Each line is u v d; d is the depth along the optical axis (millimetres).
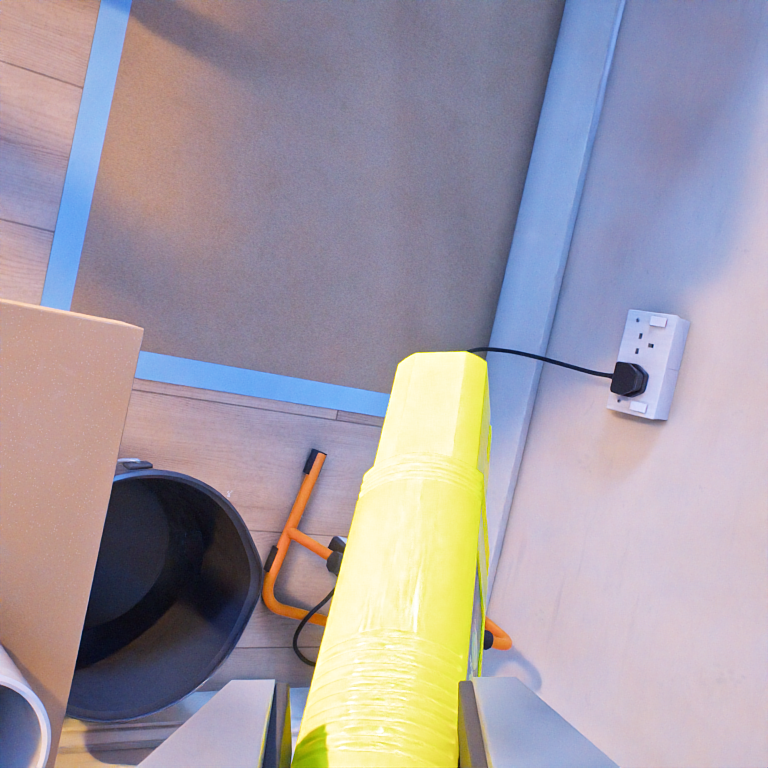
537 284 1606
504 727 119
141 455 1363
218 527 1253
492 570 1604
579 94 1592
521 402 1596
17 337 505
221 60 1332
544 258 1602
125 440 1346
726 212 1347
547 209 1613
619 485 1428
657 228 1441
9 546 520
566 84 1621
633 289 1462
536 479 1567
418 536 161
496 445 1629
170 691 1202
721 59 1392
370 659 141
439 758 129
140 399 1349
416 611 148
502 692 128
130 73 1267
